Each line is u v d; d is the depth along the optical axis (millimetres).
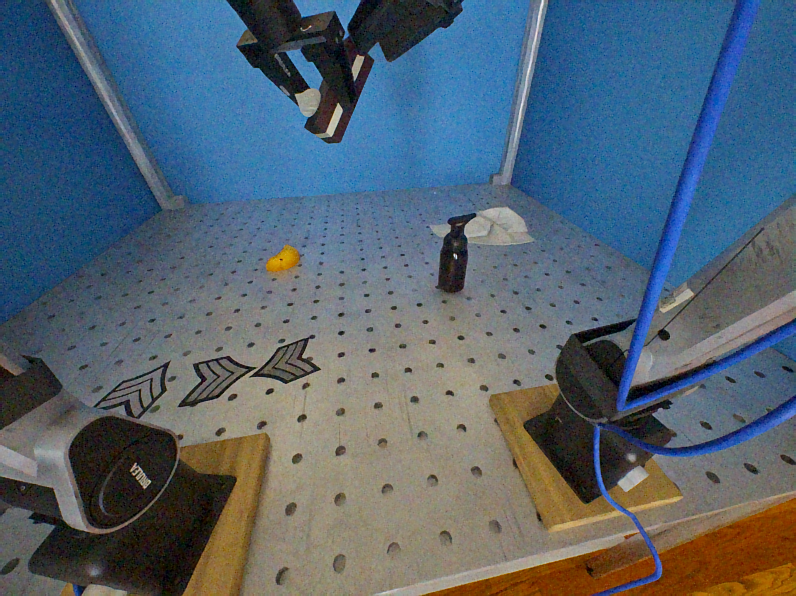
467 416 371
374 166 1069
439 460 329
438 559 261
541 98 916
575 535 273
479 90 977
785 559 905
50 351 476
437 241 770
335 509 293
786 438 341
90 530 169
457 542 270
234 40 803
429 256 705
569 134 817
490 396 377
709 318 163
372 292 591
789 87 403
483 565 257
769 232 135
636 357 123
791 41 396
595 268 648
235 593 239
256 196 1063
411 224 862
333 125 390
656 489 287
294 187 1066
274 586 249
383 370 432
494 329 497
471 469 327
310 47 303
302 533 278
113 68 797
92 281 644
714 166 497
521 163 1067
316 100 375
